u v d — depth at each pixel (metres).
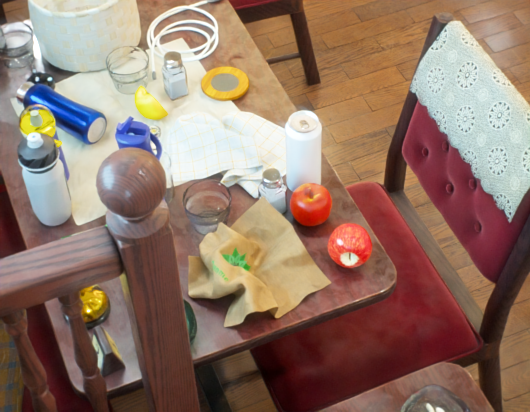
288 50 3.261
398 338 2.064
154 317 1.445
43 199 1.907
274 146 2.088
